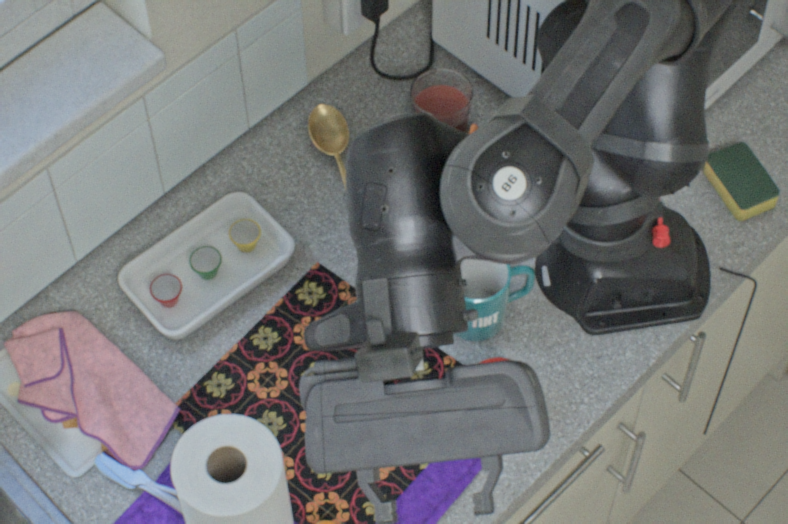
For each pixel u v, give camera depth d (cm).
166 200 190.3
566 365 175.3
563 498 199.5
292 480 166.7
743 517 261.1
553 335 177.7
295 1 186.3
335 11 190.3
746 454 268.4
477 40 194.9
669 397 211.3
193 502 140.2
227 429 144.7
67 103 164.6
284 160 193.6
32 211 171.4
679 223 177.1
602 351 176.3
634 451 197.9
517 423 115.1
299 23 190.0
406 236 116.3
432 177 117.5
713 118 196.6
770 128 195.5
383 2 189.6
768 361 255.0
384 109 198.3
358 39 204.3
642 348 176.4
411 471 167.1
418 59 203.3
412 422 117.5
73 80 166.6
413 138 117.4
